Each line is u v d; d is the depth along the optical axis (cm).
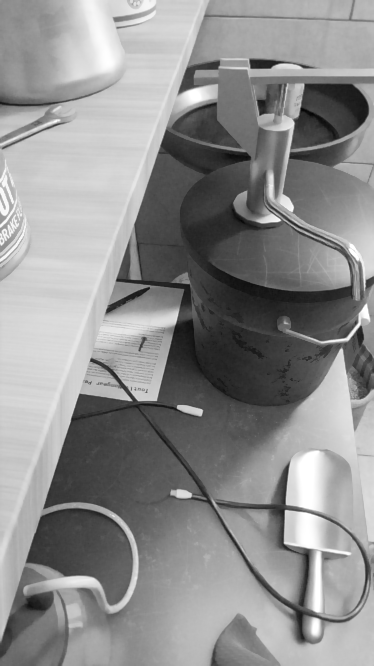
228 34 83.8
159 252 130.2
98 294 18.8
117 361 66.4
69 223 21.6
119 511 52.1
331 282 40.7
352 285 33.8
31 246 20.5
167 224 121.7
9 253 18.8
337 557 46.6
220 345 53.7
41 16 27.6
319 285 40.6
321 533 49.6
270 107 77.2
